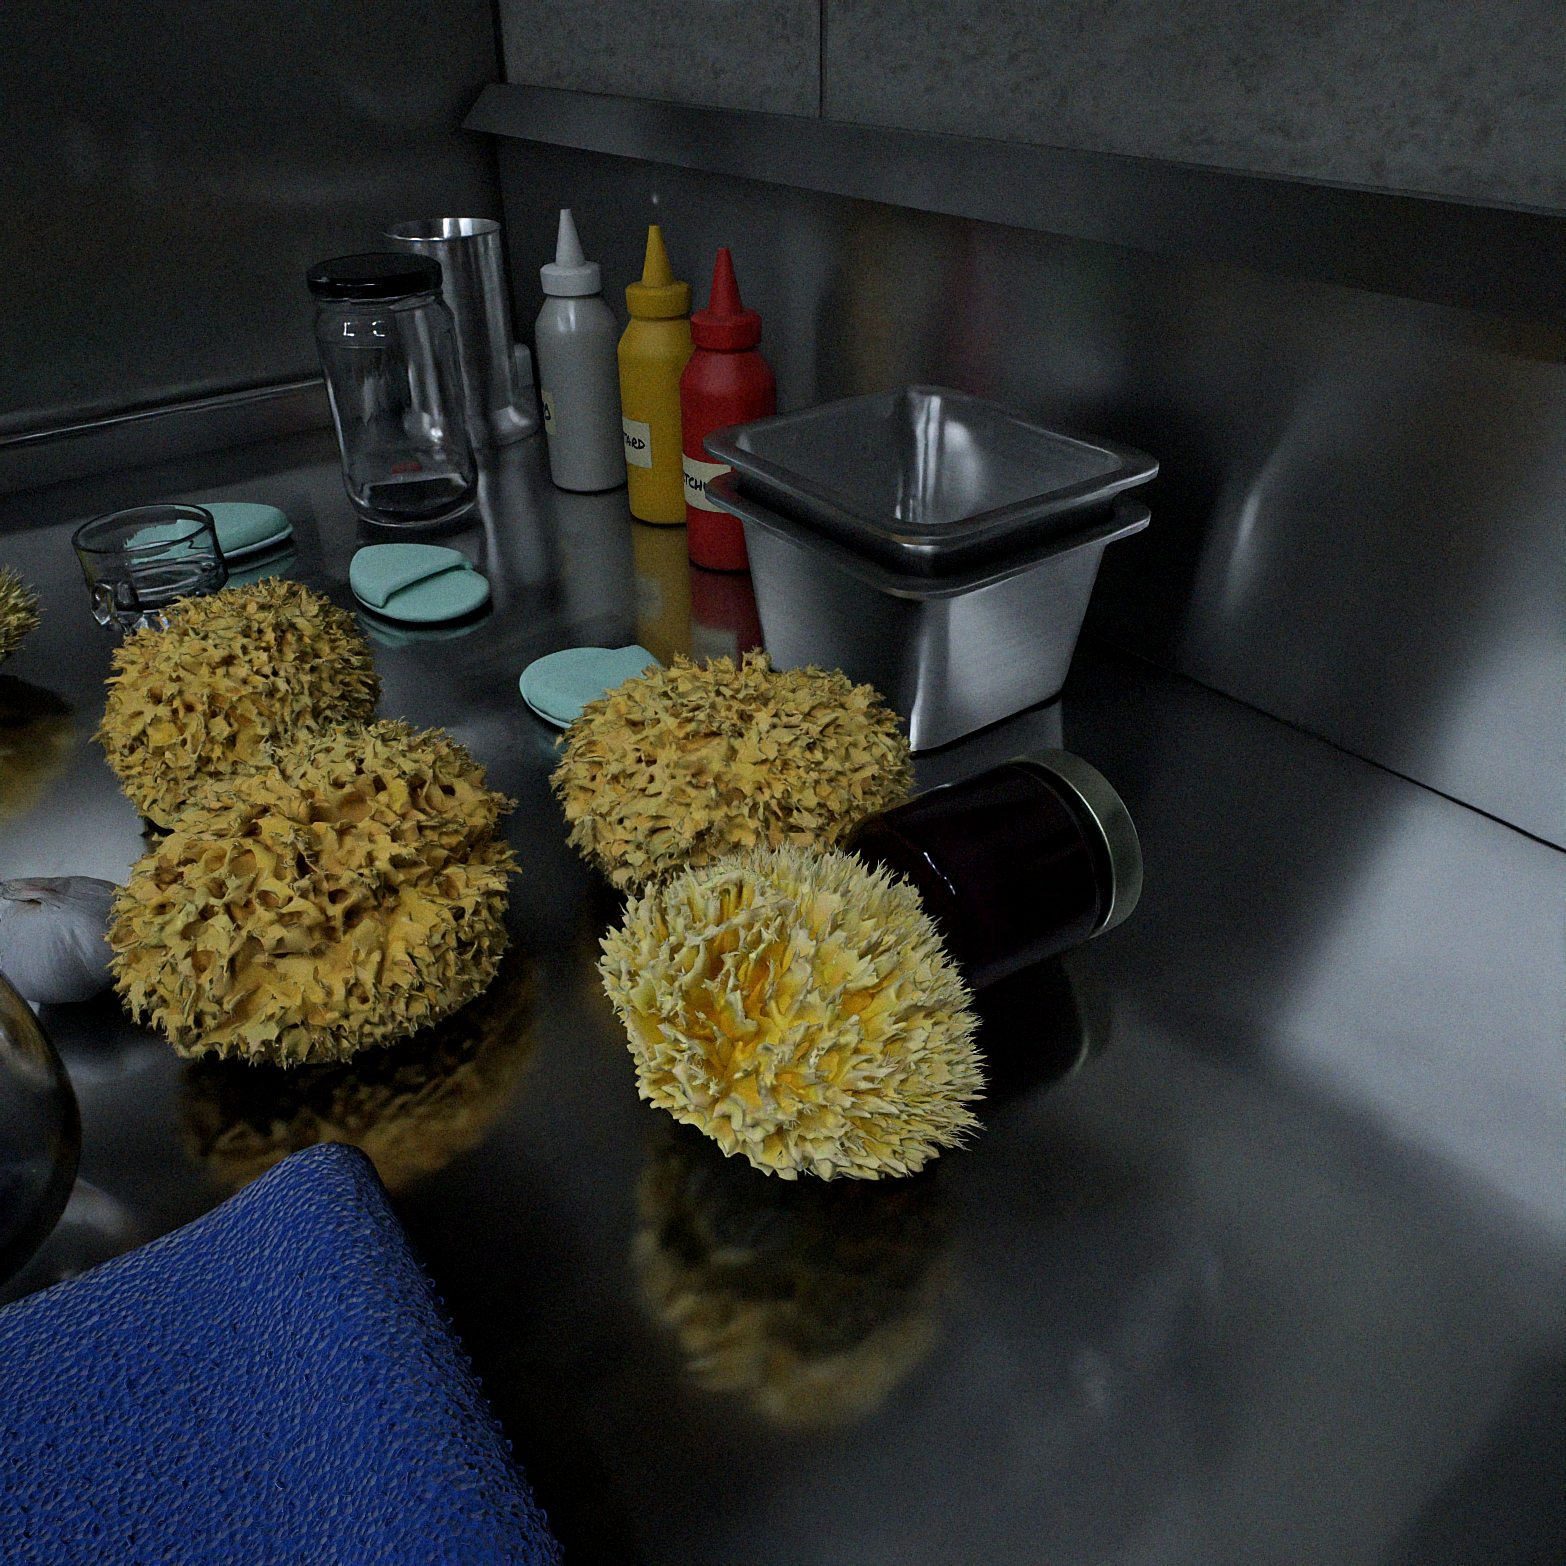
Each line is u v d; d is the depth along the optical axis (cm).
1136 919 48.4
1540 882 50.0
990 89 64.6
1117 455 57.5
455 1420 29.3
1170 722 60.9
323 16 92.4
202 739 48.4
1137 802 55.1
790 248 77.8
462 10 98.2
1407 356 49.8
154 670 49.2
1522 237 44.4
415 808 42.3
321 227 98.9
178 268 93.9
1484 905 48.9
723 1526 29.6
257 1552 27.3
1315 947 46.9
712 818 44.8
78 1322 31.8
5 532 83.3
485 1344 33.6
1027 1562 28.9
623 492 88.3
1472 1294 34.6
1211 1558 28.9
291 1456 28.9
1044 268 62.7
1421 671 54.1
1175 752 58.6
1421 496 51.4
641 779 44.2
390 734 44.8
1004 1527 29.5
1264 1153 38.8
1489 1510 29.7
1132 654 66.9
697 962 32.8
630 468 82.0
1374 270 47.4
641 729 45.8
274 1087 41.5
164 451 95.1
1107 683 64.2
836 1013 32.0
